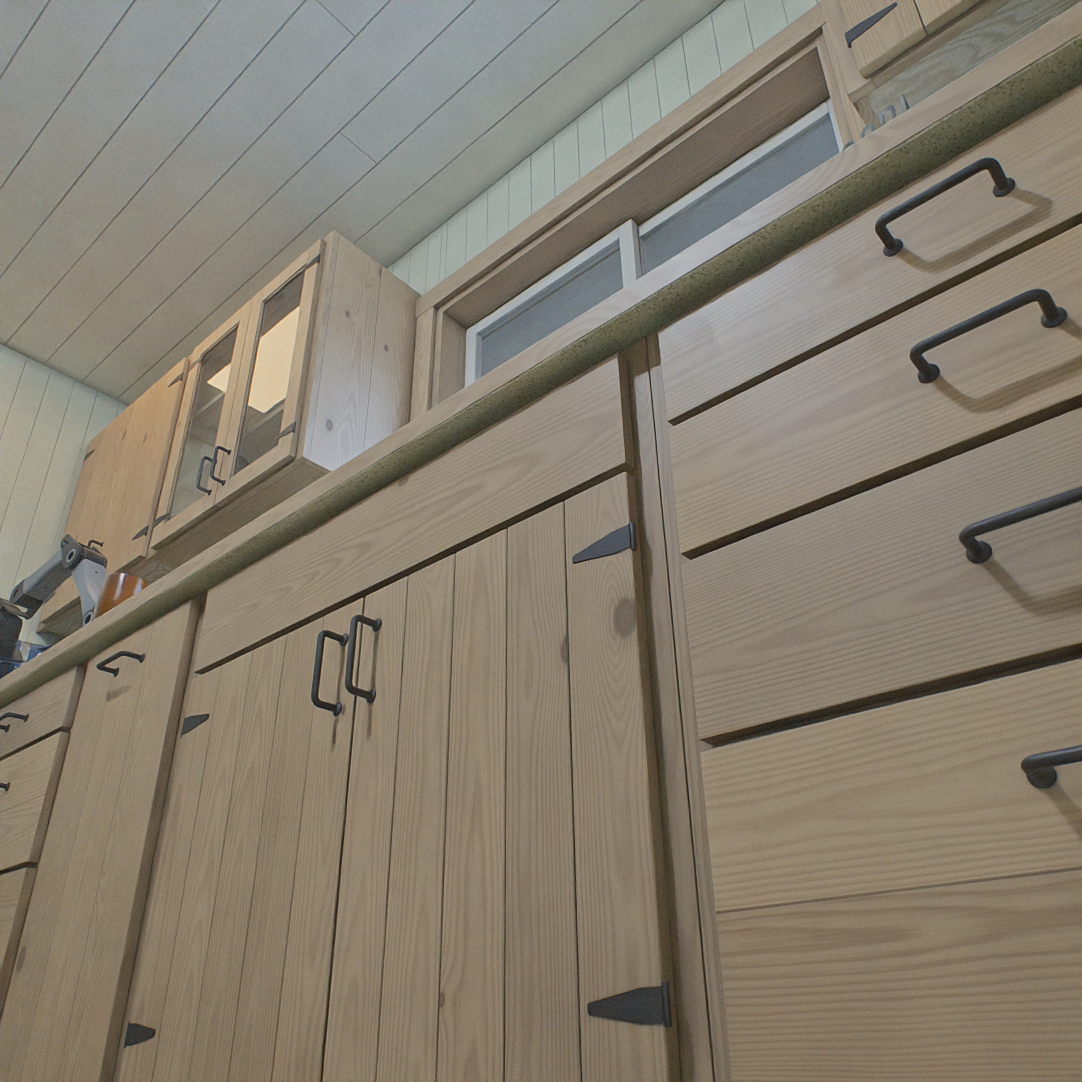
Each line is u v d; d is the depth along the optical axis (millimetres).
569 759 850
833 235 862
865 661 688
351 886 994
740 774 725
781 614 752
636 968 725
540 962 790
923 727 641
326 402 2219
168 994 1159
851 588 718
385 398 2395
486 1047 796
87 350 3203
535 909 814
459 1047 816
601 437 982
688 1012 704
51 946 1426
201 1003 1104
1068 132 733
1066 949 539
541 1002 774
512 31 2231
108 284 2933
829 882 647
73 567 2206
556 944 785
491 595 1011
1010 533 649
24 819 1684
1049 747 583
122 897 1329
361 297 2456
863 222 843
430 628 1064
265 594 1367
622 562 895
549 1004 768
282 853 1102
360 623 1168
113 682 1634
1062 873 554
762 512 802
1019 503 652
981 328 722
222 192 2630
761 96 1997
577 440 1007
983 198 764
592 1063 721
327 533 1307
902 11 1286
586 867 793
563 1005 759
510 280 2459
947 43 1262
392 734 1041
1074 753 537
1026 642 615
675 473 889
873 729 665
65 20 2189
